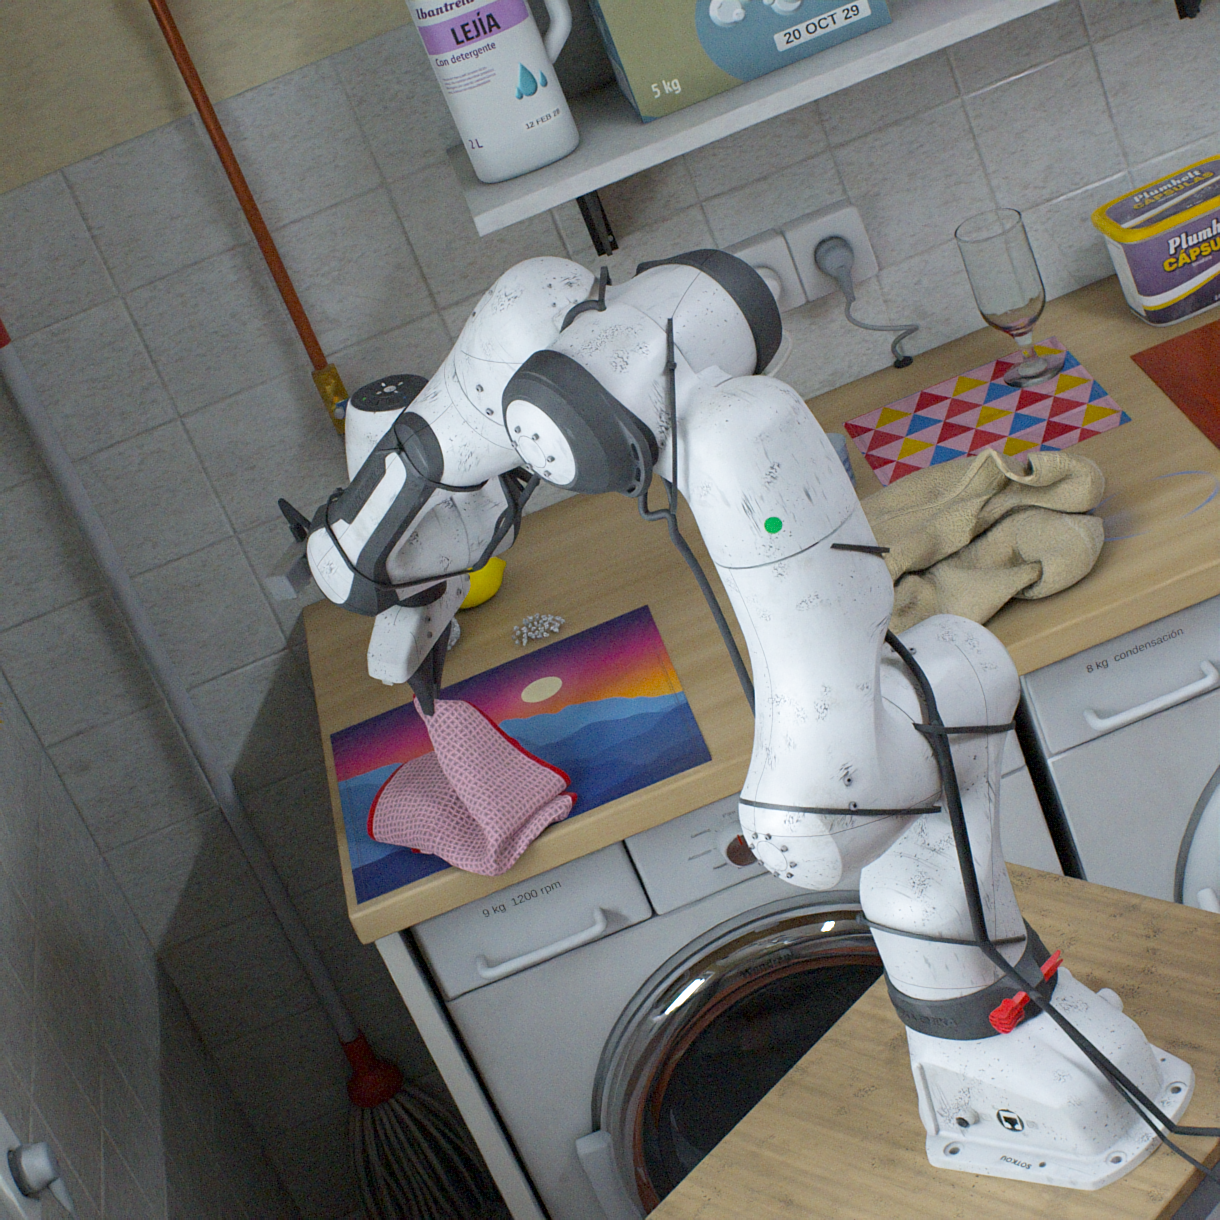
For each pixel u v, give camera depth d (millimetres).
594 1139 2704
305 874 3231
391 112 2855
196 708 3115
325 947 3279
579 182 2668
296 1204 3435
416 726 2750
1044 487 2589
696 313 1905
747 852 2577
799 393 3067
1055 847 2845
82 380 2926
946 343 3062
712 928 2647
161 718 3114
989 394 2917
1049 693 2576
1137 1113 2044
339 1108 3385
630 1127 2669
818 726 1911
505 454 2068
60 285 2878
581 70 2868
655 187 2936
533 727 2665
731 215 2963
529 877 2507
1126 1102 2036
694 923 2634
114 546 3014
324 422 2991
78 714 3095
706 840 2591
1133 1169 2022
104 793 3143
